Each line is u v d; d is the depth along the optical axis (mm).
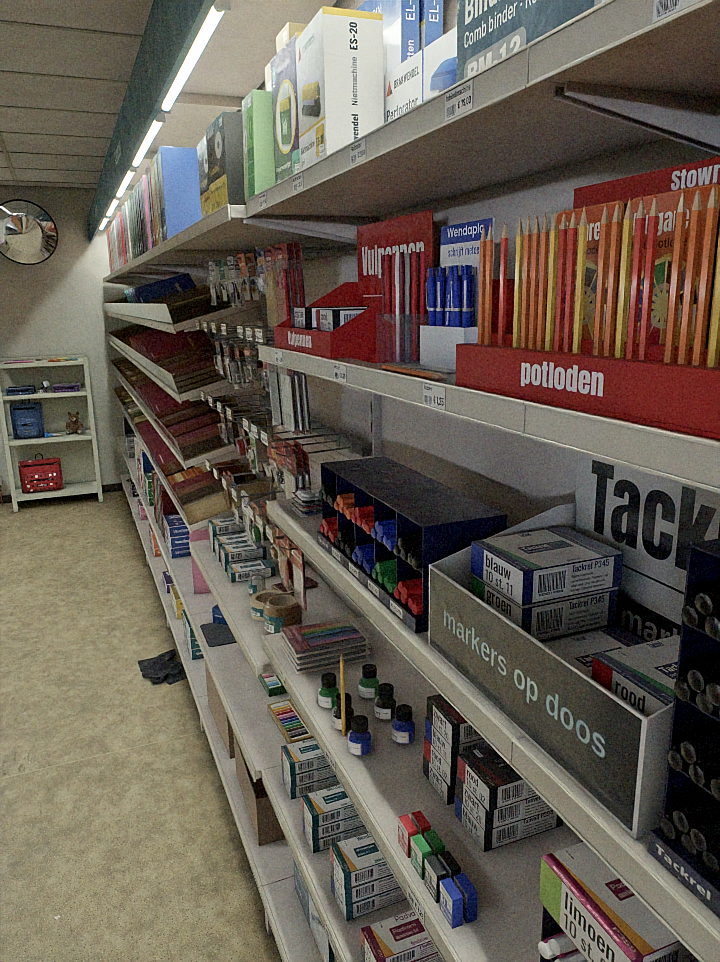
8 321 6087
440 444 1497
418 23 1227
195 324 2584
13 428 6082
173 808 2507
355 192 1264
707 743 576
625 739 634
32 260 5929
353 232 1649
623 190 776
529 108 714
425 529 1000
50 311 6189
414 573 1113
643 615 933
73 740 2907
